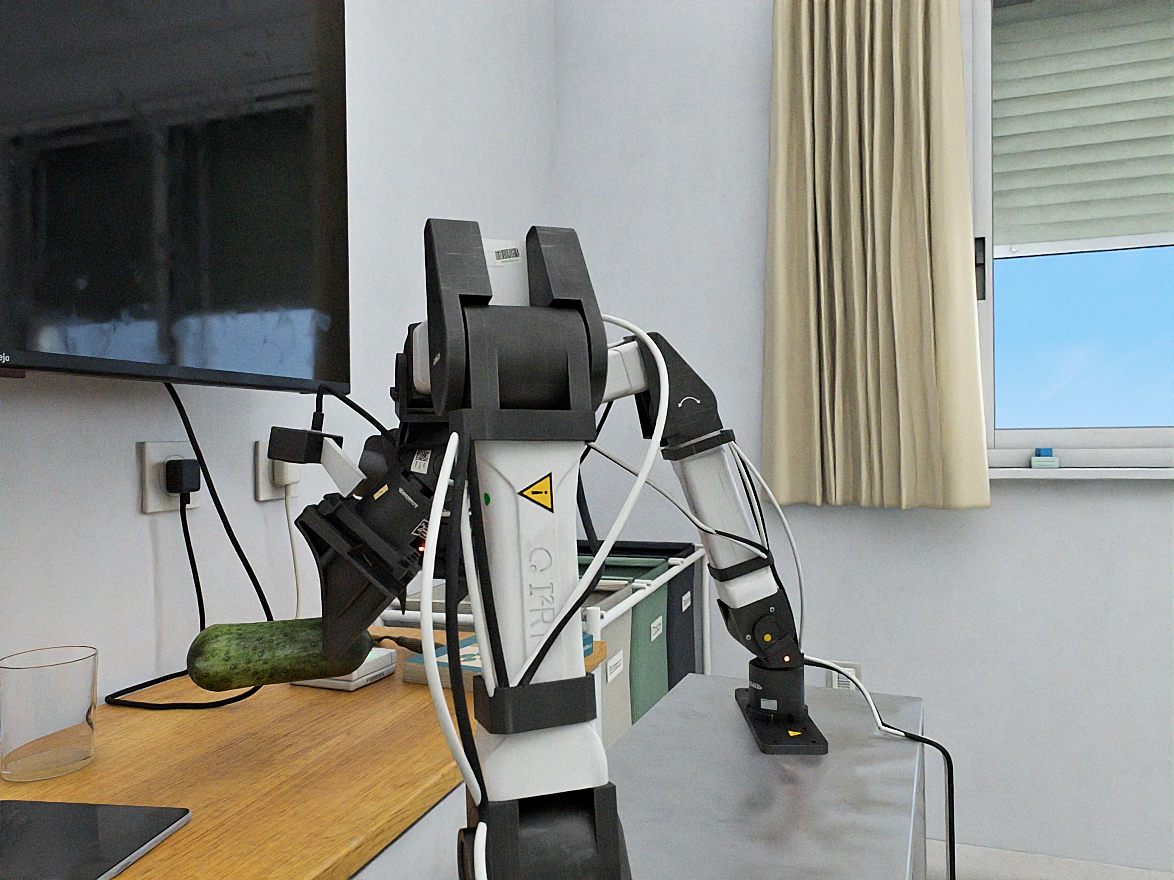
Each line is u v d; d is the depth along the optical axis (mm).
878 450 1964
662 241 2229
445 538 956
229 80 911
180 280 842
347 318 1110
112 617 945
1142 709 1887
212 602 1088
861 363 1977
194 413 1062
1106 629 1908
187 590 1048
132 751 770
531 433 439
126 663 963
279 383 981
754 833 703
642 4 2245
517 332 452
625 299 2262
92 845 576
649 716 999
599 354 463
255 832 606
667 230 2225
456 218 1748
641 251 2247
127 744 788
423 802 680
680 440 930
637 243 2251
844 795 775
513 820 410
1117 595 1901
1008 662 1971
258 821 623
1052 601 1942
